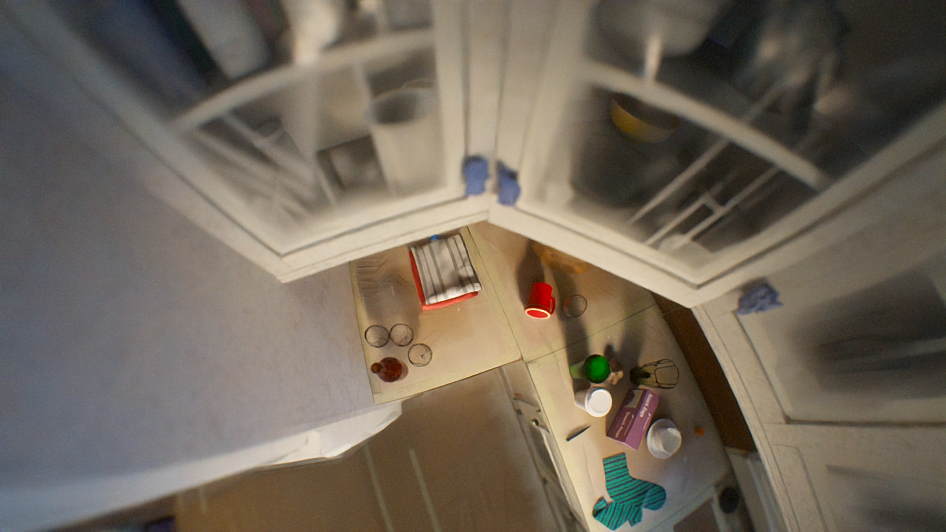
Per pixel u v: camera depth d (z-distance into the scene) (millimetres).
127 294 163
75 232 118
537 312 820
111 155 152
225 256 331
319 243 440
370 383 786
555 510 1116
